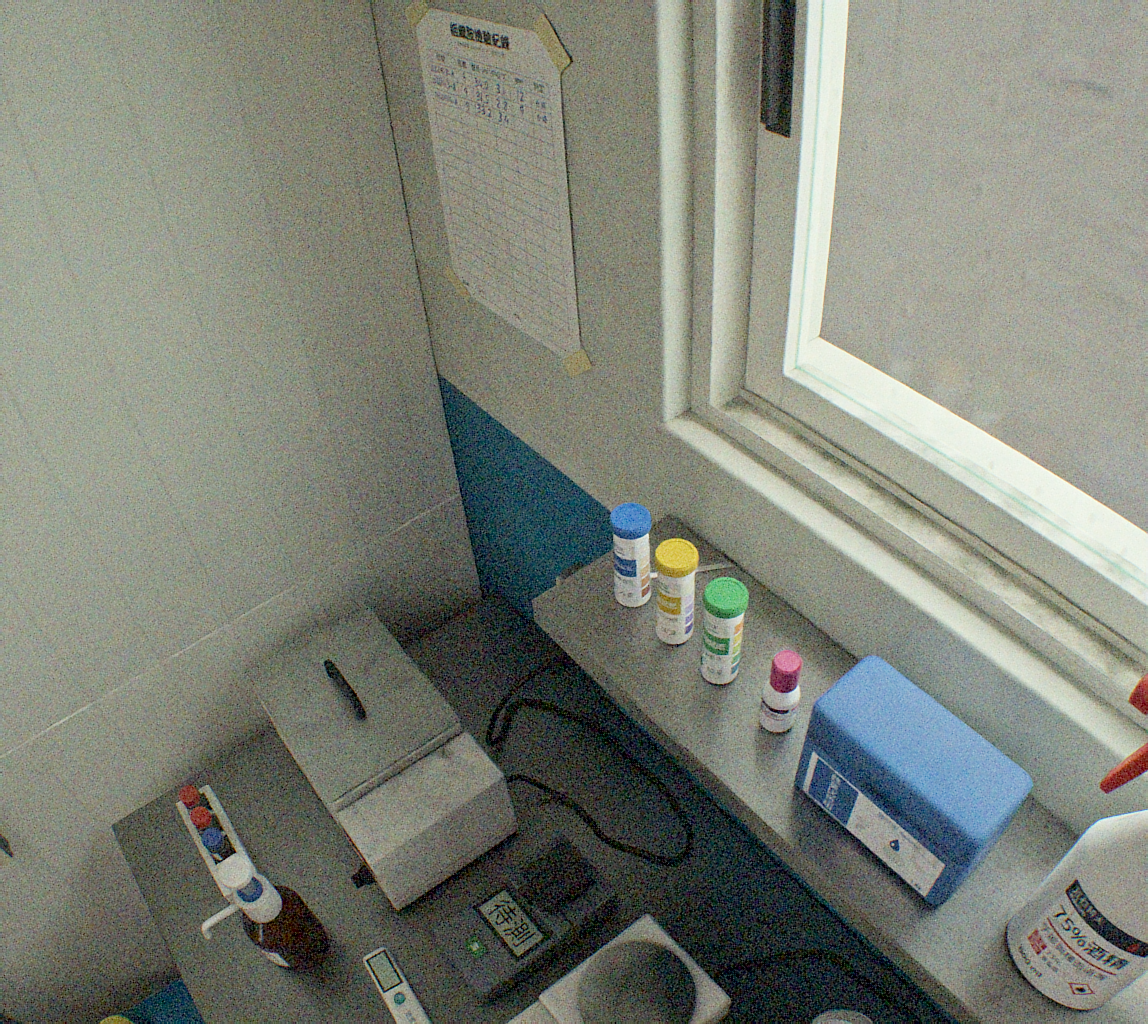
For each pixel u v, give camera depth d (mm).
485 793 924
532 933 893
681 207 622
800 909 928
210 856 980
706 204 616
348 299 954
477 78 706
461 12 678
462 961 874
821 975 871
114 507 897
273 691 1001
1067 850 541
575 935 910
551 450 939
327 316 948
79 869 1120
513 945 884
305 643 1050
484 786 919
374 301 977
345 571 1165
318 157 840
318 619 1179
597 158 639
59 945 1167
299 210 859
